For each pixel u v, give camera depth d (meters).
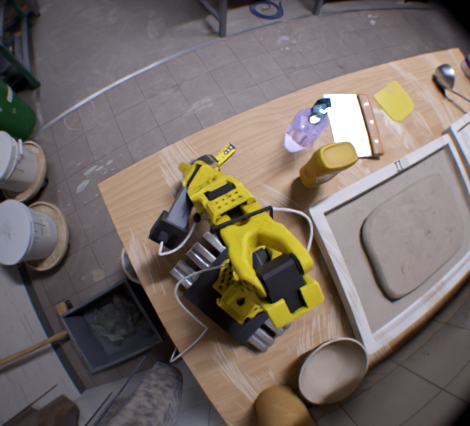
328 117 0.536
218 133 0.530
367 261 0.478
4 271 1.118
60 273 1.333
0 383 0.705
